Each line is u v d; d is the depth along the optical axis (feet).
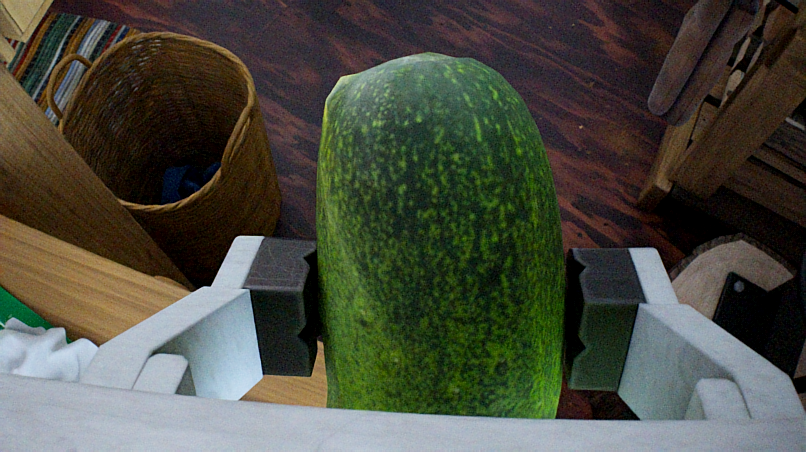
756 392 0.247
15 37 1.734
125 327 1.471
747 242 3.213
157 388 0.278
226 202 3.449
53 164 2.198
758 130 3.194
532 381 0.318
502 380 0.309
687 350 0.283
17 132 1.964
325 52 4.991
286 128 4.776
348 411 0.234
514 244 0.300
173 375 0.285
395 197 0.299
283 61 4.989
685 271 3.189
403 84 0.306
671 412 0.299
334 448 0.215
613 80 4.735
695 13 2.872
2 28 1.711
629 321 0.317
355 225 0.314
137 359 0.295
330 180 0.325
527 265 0.306
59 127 3.391
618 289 0.322
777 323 2.683
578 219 4.366
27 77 5.110
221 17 5.188
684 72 3.012
